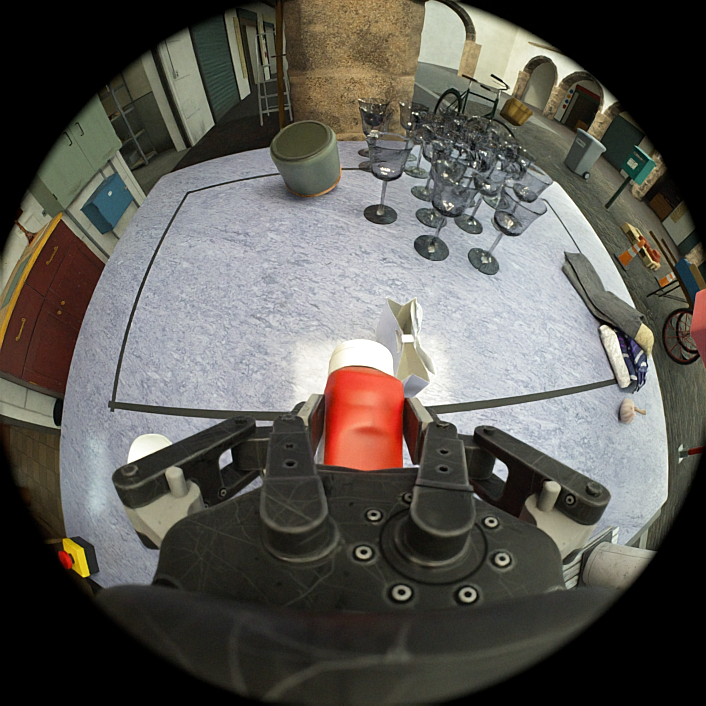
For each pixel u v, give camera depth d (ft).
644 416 1.090
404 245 1.511
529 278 1.475
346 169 1.859
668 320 4.092
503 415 1.133
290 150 1.249
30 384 1.698
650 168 3.494
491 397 1.168
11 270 1.403
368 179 1.800
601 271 1.615
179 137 6.886
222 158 2.046
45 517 2.043
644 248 5.928
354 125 2.339
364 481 0.190
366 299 1.351
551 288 1.459
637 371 1.070
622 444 1.028
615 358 1.186
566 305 1.413
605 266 1.657
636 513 0.798
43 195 1.608
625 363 1.135
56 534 1.782
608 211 7.272
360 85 1.796
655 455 0.952
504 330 1.311
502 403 1.156
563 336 1.316
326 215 1.603
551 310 1.386
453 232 1.587
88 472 0.888
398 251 1.489
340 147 2.050
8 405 1.405
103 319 1.286
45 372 1.944
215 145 7.341
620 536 0.757
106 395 1.089
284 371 1.195
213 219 1.613
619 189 5.901
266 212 1.622
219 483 0.221
